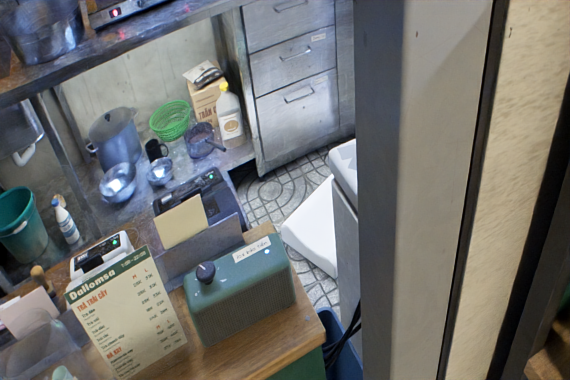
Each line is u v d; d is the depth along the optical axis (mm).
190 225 598
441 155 274
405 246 310
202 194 740
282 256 559
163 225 571
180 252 608
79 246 1899
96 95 2079
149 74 2198
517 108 287
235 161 2179
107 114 2018
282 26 1864
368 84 259
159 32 1559
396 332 372
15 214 1837
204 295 527
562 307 489
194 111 2272
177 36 2167
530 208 377
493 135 290
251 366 565
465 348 472
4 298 802
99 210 2015
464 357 485
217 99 2223
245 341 582
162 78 2258
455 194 306
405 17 202
